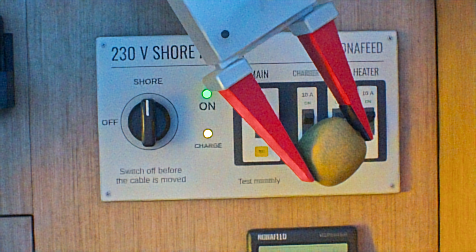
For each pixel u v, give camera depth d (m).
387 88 1.033
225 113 1.030
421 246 1.054
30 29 1.029
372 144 1.027
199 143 1.031
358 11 1.038
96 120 1.037
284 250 1.034
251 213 1.047
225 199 1.045
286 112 1.032
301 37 0.775
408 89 1.044
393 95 1.034
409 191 1.050
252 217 1.047
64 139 1.037
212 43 0.727
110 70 1.024
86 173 1.040
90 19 1.030
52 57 1.032
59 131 1.036
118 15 1.031
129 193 1.032
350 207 1.050
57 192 1.040
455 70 0.972
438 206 1.059
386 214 1.051
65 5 1.029
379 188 1.039
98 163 1.039
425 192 1.051
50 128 1.036
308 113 1.009
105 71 1.024
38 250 1.043
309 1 0.751
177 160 1.031
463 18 0.934
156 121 1.019
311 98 1.023
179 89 1.027
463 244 0.956
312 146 0.762
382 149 1.037
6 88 0.991
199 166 1.032
